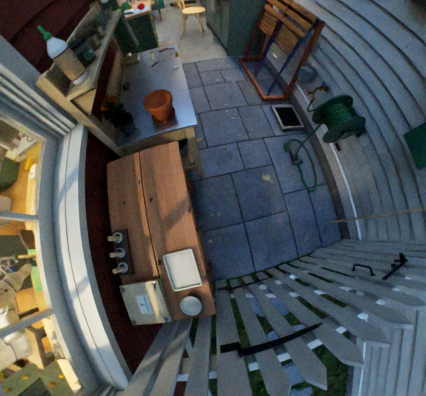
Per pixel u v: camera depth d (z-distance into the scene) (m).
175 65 0.736
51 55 0.192
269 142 1.473
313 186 1.398
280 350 0.363
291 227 1.340
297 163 1.405
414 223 0.539
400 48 0.307
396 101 0.474
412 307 0.222
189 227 0.596
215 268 1.292
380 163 0.745
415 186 0.512
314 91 1.013
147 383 0.283
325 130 1.209
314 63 0.963
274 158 1.443
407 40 0.258
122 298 0.557
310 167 1.427
